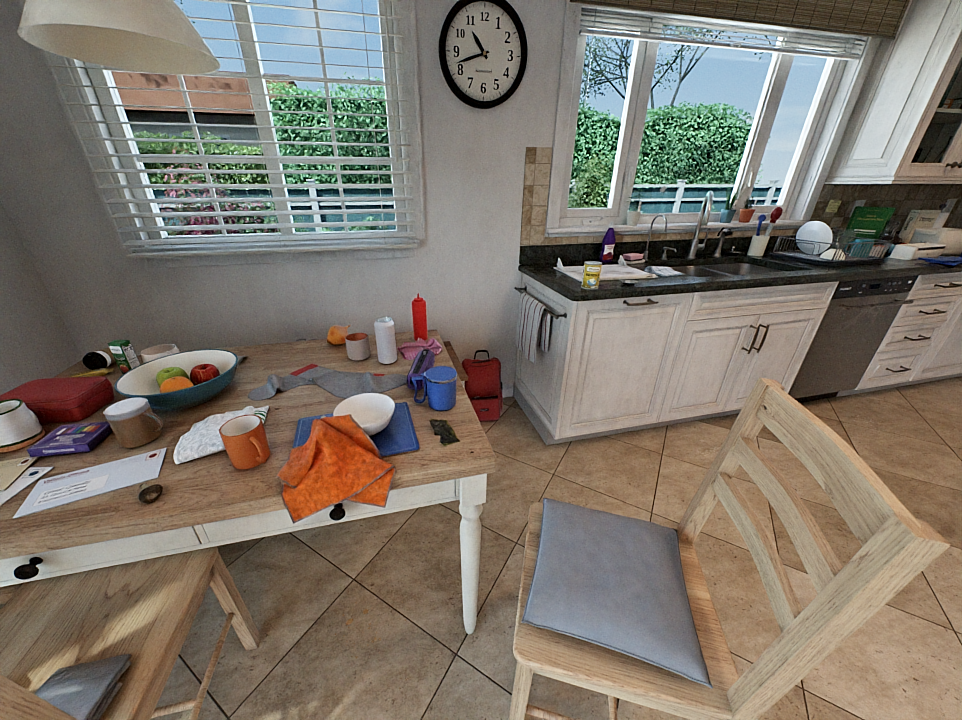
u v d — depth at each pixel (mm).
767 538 699
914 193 2568
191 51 799
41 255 1578
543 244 2083
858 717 996
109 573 897
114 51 775
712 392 2055
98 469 793
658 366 1882
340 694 1041
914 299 2122
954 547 1459
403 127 1676
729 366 2004
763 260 2203
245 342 1938
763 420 756
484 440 886
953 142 2049
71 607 825
